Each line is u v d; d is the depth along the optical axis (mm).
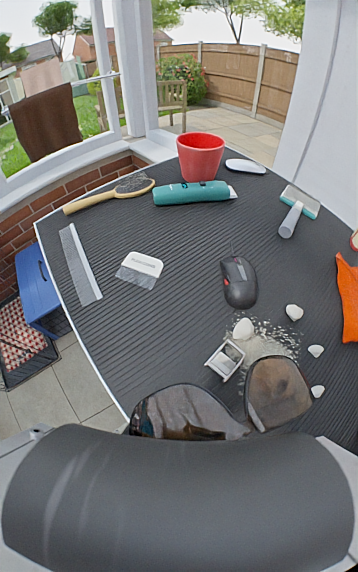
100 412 814
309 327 245
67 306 279
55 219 387
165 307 274
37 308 821
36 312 810
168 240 339
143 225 363
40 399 826
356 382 186
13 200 807
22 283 899
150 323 262
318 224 358
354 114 258
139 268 307
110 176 1124
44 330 894
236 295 256
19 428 712
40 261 952
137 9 400
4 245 942
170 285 293
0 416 730
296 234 343
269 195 408
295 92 339
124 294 288
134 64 729
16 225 926
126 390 215
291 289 279
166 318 266
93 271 311
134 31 559
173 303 278
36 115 565
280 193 416
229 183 431
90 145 996
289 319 254
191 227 354
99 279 302
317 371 208
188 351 241
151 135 1016
